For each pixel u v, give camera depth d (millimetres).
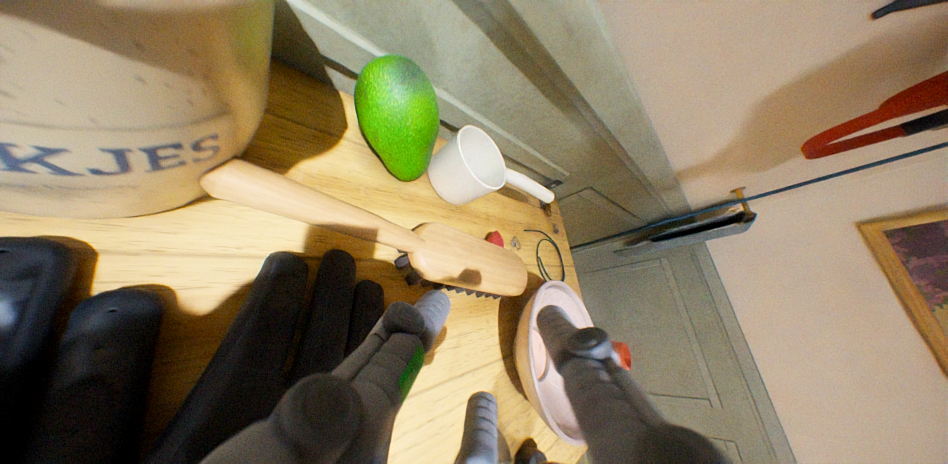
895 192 739
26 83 56
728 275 956
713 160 498
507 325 294
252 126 114
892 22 250
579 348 82
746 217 698
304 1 164
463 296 259
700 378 978
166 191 109
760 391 862
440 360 218
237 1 61
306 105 201
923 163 714
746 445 880
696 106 330
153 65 64
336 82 224
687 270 1039
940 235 679
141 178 90
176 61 67
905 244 711
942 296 668
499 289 250
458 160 239
